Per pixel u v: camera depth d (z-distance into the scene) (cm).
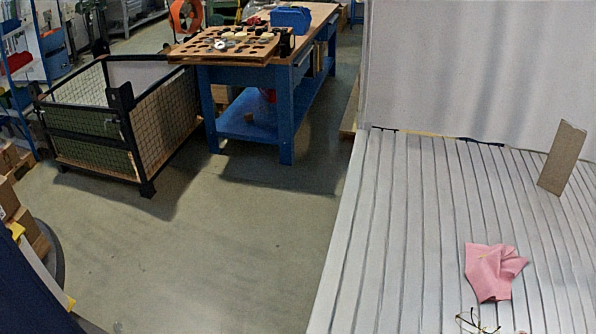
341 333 73.3
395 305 78.8
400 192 113.3
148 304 171.5
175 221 226.5
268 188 255.2
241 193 250.7
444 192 112.5
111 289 176.7
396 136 141.2
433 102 135.8
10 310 81.4
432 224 100.8
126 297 173.5
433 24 117.6
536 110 123.0
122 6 592.2
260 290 184.2
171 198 245.4
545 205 103.9
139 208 235.7
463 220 101.4
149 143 243.7
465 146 135.2
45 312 100.0
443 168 123.4
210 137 282.5
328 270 88.7
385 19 121.5
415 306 78.1
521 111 125.1
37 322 94.6
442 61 124.8
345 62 463.7
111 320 159.2
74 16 502.4
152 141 247.3
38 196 240.8
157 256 200.9
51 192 246.1
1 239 81.2
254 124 285.0
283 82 237.9
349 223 102.5
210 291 182.3
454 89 129.0
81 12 517.2
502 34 110.8
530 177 118.5
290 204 241.4
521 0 101.4
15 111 260.3
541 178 110.8
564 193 108.3
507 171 122.5
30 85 216.4
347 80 413.0
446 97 132.0
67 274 180.7
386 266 89.1
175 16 498.7
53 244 191.1
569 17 96.9
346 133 294.8
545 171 108.3
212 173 270.3
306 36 265.6
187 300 176.3
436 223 101.1
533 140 130.6
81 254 195.9
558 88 114.0
